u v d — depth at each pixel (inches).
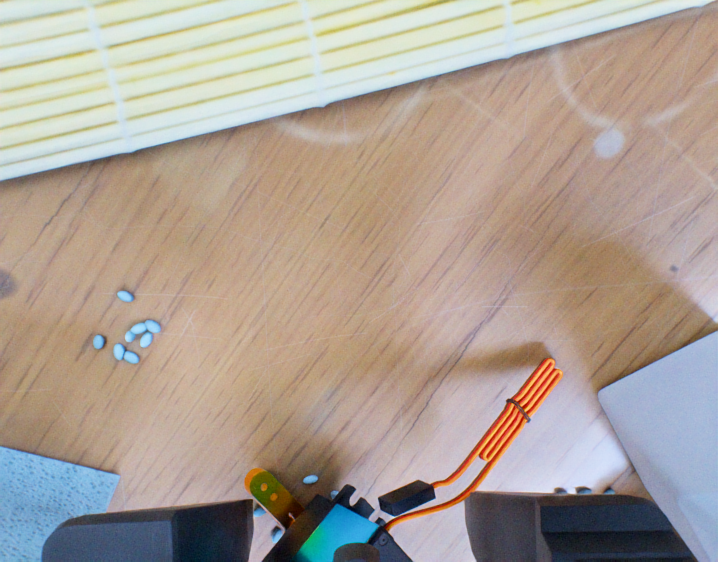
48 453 10.98
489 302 10.89
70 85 8.97
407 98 9.79
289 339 10.76
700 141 10.39
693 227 10.81
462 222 10.43
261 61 9.09
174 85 9.09
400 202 10.25
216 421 11.08
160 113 9.14
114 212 9.90
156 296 10.35
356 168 10.03
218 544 9.51
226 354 10.74
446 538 12.21
